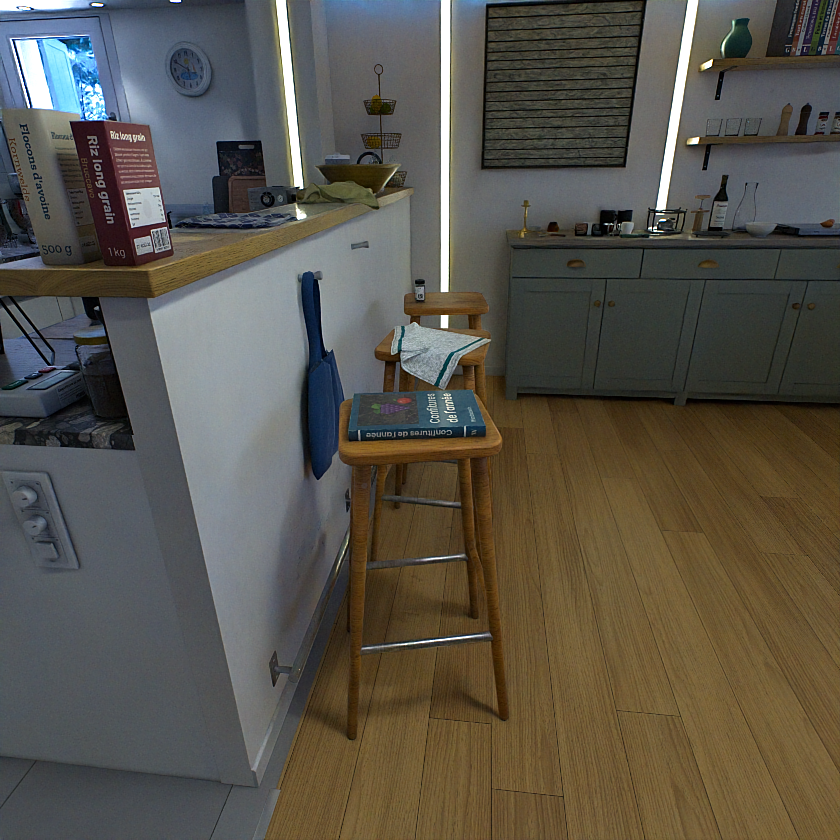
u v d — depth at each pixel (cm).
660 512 223.4
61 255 80.3
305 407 152.9
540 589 184.1
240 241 104.1
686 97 293.2
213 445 101.6
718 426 294.3
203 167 337.0
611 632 167.0
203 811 122.2
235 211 334.6
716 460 261.2
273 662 134.7
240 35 305.7
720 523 216.1
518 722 140.6
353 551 120.0
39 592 108.9
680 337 301.8
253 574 121.8
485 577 126.4
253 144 326.8
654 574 190.0
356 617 124.8
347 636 166.9
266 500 127.6
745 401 324.1
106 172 73.8
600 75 290.9
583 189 317.2
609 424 298.4
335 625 171.0
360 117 315.5
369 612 175.7
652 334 303.7
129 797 125.1
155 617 107.9
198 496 96.9
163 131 331.1
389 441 113.3
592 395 335.5
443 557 158.3
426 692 148.9
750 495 233.7
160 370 84.9
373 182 239.1
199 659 111.2
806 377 303.5
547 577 189.4
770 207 309.8
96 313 142.9
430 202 329.9
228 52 309.8
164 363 85.2
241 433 113.2
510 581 187.8
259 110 294.6
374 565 156.0
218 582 105.6
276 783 127.5
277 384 131.7
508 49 291.1
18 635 115.0
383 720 141.6
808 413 307.7
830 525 213.9
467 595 182.0
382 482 185.9
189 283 87.0
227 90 317.9
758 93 288.7
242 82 315.2
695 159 304.5
